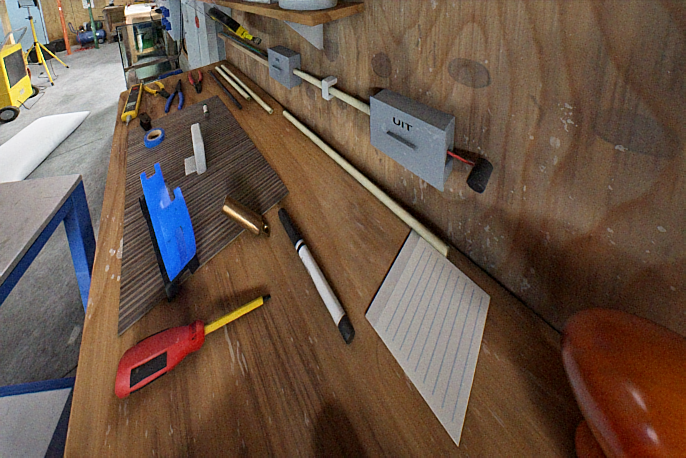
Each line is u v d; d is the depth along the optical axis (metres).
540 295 0.231
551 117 0.209
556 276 0.220
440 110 0.290
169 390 0.207
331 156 0.444
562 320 0.220
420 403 0.191
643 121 0.170
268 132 0.536
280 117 0.588
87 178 1.320
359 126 0.410
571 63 0.195
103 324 0.252
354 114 0.416
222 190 0.396
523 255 0.239
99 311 0.262
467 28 0.255
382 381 0.203
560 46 0.199
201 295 0.268
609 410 0.132
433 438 0.177
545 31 0.205
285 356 0.220
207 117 0.611
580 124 0.195
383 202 0.351
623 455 0.126
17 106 2.096
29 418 0.442
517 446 0.171
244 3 0.497
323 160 0.444
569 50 0.195
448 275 0.266
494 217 0.256
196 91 0.754
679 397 0.120
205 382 0.210
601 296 0.198
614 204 0.186
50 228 0.391
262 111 0.621
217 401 0.200
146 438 0.186
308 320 0.242
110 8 4.488
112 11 4.970
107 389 0.211
